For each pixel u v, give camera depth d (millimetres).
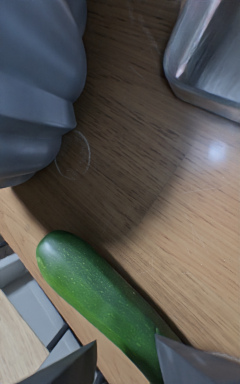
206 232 124
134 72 134
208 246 125
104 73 148
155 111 130
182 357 72
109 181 160
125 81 139
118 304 131
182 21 92
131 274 163
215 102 90
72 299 134
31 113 98
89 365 96
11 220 262
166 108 126
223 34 102
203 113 115
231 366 62
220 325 129
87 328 206
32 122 101
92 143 164
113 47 140
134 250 157
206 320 133
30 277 1295
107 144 156
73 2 111
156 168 136
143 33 127
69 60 106
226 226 117
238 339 124
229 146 110
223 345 130
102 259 154
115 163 154
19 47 80
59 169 192
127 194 153
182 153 125
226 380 54
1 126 93
